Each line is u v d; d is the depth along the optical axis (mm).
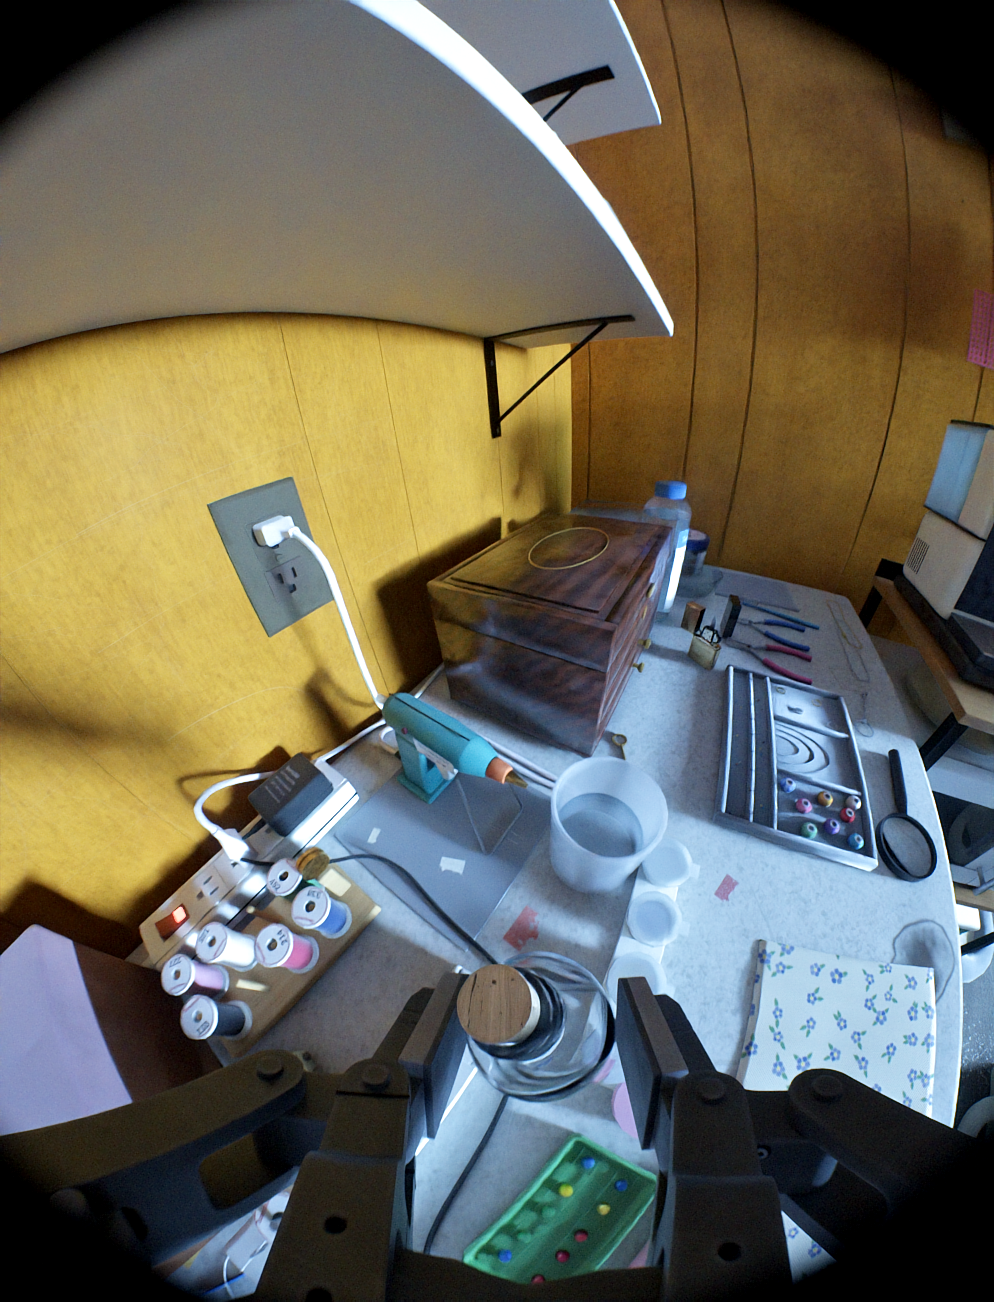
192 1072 93
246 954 166
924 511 342
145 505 160
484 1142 94
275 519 227
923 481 323
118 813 175
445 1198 67
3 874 99
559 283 197
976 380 186
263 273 121
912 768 219
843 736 263
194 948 168
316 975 170
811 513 476
